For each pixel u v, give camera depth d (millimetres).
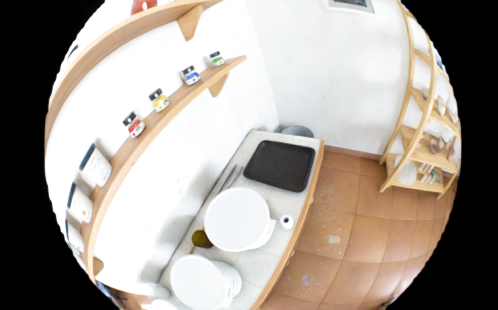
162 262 466
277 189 647
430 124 473
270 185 643
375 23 361
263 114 1130
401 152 877
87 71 144
